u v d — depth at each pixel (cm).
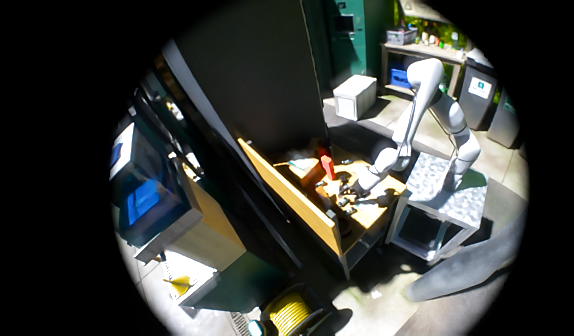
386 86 295.7
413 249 143.4
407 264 150.7
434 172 104.8
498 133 197.5
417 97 55.8
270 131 105.2
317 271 161.4
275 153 116.2
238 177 253.8
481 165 193.5
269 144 109.6
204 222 67.7
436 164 107.9
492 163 191.9
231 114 85.2
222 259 84.9
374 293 142.6
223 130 104.3
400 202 105.0
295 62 92.0
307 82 103.7
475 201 89.1
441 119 66.7
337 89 268.0
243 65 76.5
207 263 79.3
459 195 93.1
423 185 101.1
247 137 97.5
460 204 90.0
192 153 167.6
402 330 122.7
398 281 144.3
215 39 63.4
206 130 357.5
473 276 56.6
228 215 118.3
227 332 140.7
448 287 74.0
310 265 165.7
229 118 85.6
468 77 186.7
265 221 190.9
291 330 109.2
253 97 87.9
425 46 220.3
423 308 128.5
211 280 86.9
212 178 174.6
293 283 158.7
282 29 78.0
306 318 107.4
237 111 86.4
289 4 72.6
